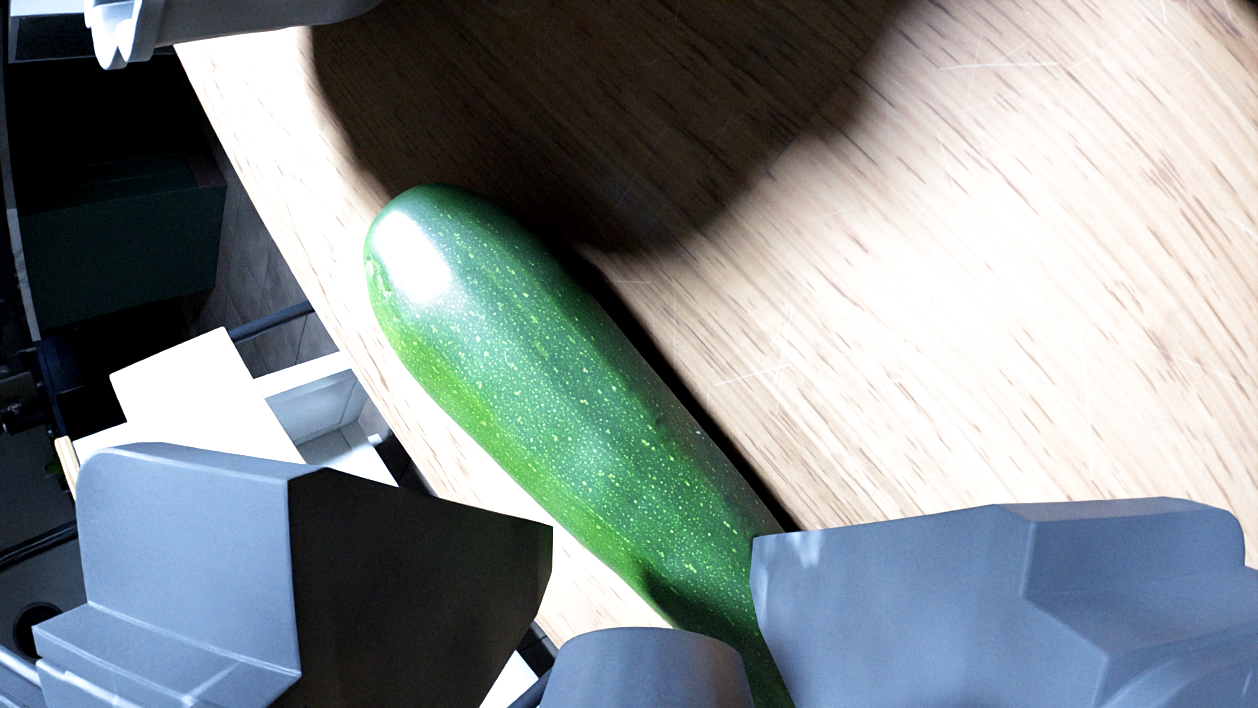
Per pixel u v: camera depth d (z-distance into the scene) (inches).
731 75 4.98
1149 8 2.90
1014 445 4.40
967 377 4.52
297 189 9.92
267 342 84.43
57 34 33.93
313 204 9.68
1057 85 3.50
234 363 25.36
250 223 77.99
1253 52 2.50
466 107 6.91
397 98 7.62
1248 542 3.25
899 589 2.20
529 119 6.40
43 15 28.84
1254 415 3.11
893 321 4.78
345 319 9.96
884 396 5.00
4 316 106.93
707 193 5.45
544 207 6.63
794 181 4.95
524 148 6.56
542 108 6.26
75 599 96.52
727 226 5.44
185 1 4.06
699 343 5.96
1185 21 2.77
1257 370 3.04
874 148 4.47
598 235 6.31
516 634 3.58
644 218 5.92
